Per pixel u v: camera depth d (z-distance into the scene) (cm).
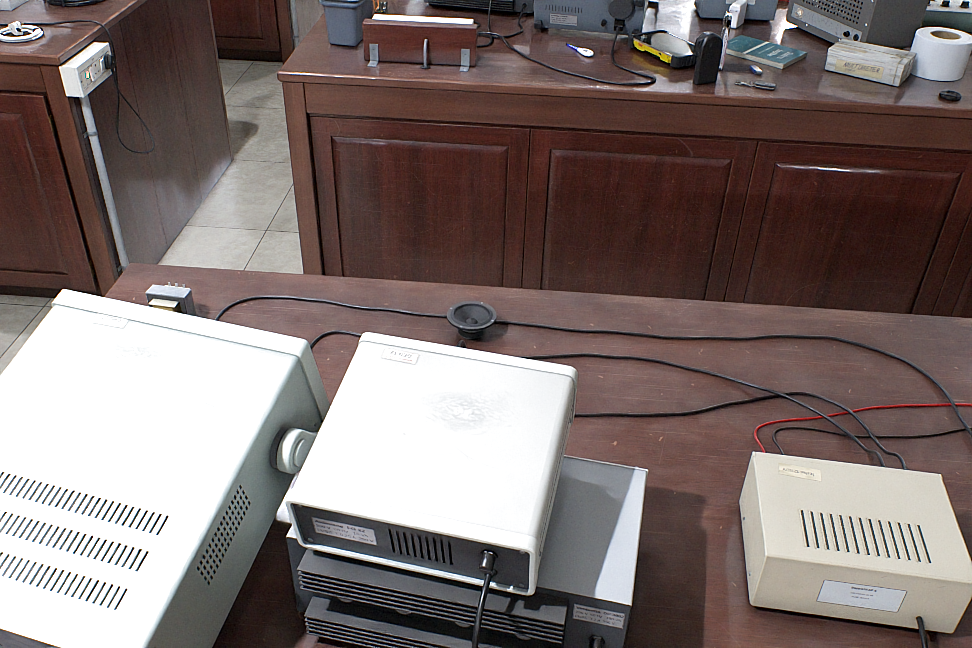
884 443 130.5
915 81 252.2
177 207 344.7
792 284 274.7
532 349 146.8
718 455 127.6
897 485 109.7
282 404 102.3
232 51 503.9
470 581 90.5
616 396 137.6
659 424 132.7
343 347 146.0
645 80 247.7
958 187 252.3
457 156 259.3
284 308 154.6
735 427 132.5
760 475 110.6
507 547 83.9
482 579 90.5
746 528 112.6
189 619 90.6
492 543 84.0
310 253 280.2
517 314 154.8
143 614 85.3
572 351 146.6
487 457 90.5
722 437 130.7
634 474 104.9
